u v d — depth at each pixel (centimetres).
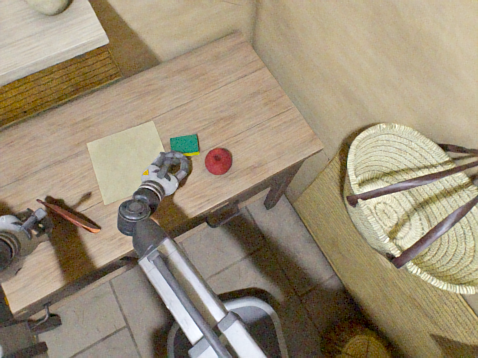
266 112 88.7
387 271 98.8
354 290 134.9
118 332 139.9
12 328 40.1
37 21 50.5
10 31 49.7
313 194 124.6
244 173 82.1
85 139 85.1
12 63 47.5
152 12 77.7
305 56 83.5
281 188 120.9
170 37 87.9
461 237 58.9
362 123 75.1
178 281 47.9
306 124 87.5
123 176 81.2
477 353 76.7
